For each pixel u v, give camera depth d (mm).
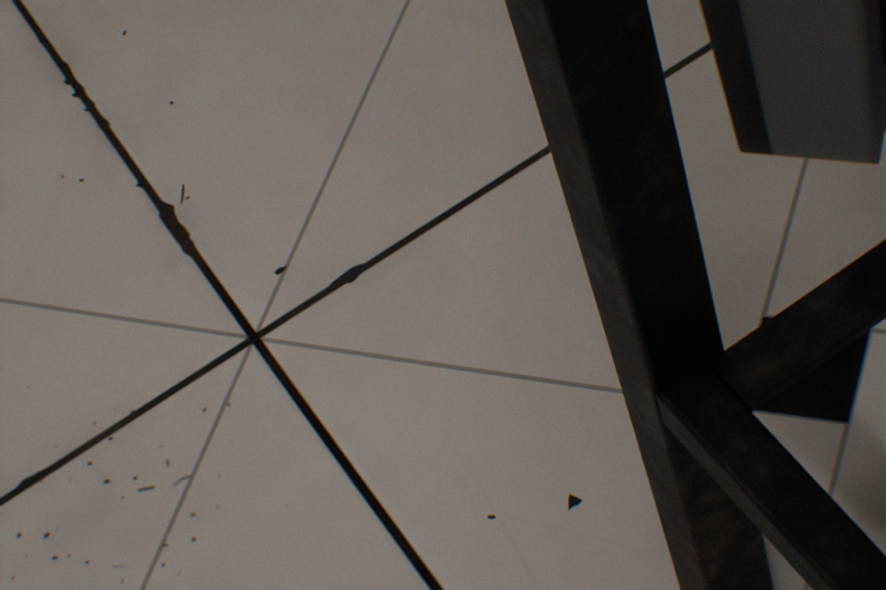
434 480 1002
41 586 1019
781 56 79
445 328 1063
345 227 1128
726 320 1021
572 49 591
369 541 988
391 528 990
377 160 1155
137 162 1205
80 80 1268
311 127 1186
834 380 980
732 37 78
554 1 574
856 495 935
